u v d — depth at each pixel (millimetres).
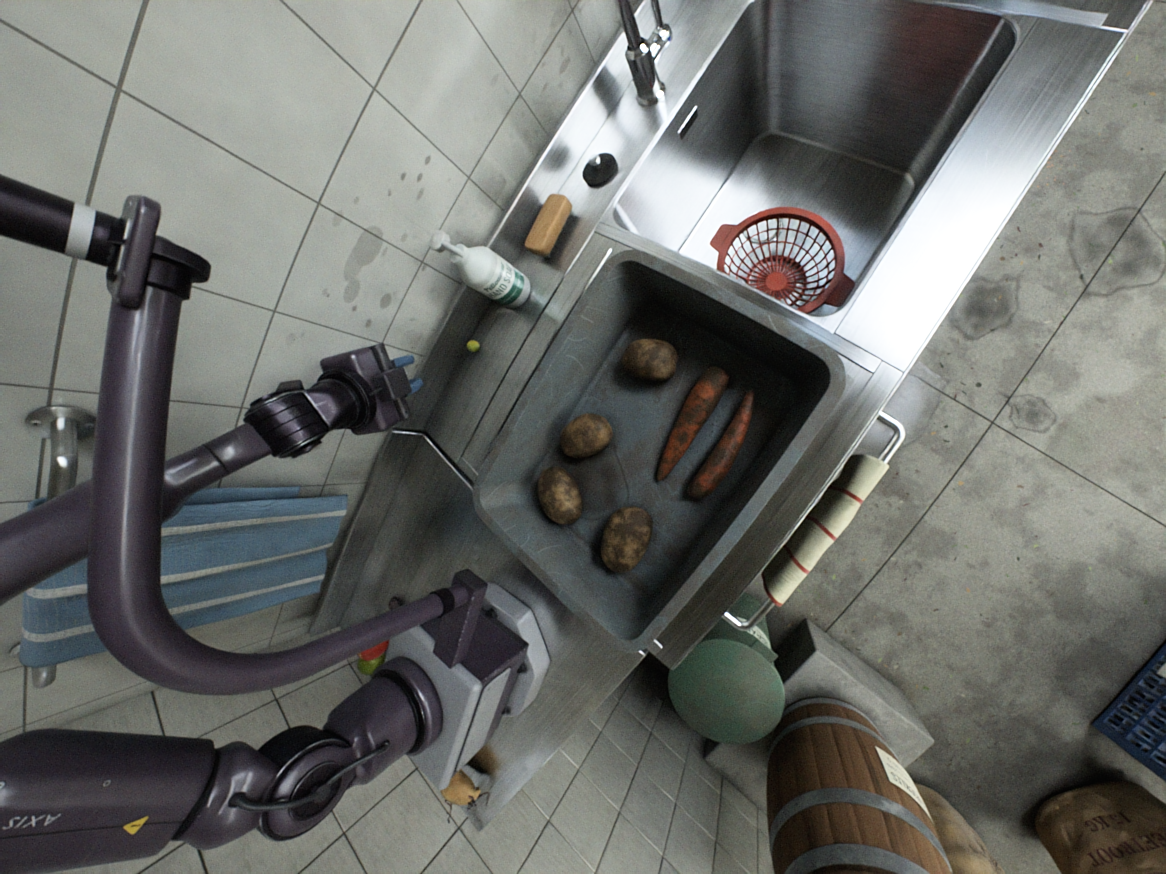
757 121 667
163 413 157
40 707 359
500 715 496
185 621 397
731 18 468
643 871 667
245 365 372
